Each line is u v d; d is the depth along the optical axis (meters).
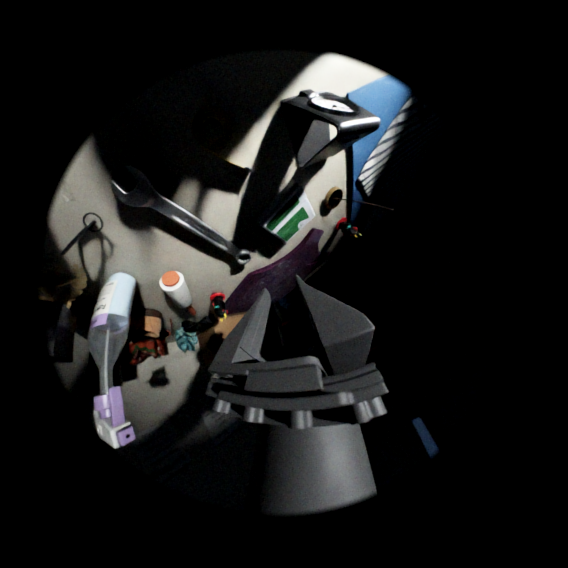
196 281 0.231
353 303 1.407
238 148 0.075
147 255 0.114
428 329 0.681
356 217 0.302
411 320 0.695
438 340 0.472
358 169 0.138
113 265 0.079
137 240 0.089
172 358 0.440
